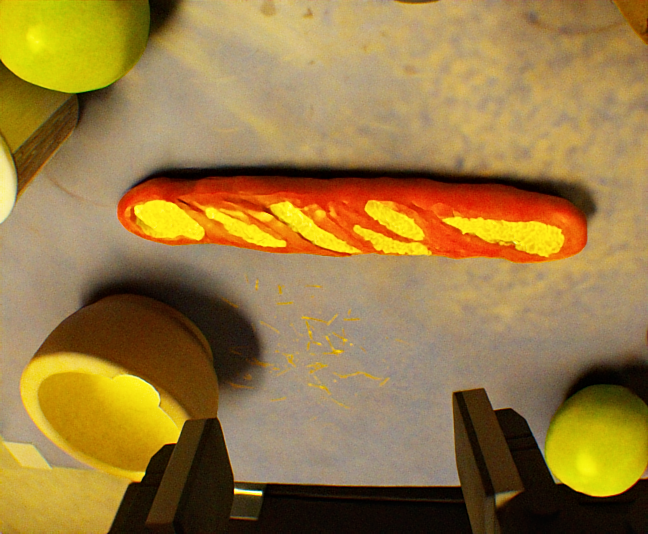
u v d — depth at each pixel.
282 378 0.431
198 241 0.338
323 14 0.273
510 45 0.267
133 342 0.355
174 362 0.363
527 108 0.284
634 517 0.086
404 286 0.363
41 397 0.384
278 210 0.314
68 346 0.347
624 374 0.377
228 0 0.276
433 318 0.374
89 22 0.233
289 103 0.304
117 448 0.423
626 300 0.341
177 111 0.317
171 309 0.404
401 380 0.413
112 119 0.326
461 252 0.310
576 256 0.330
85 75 0.251
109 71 0.257
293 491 0.756
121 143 0.335
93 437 0.420
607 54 0.260
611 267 0.330
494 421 0.119
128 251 0.383
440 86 0.285
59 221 0.378
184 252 0.376
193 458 0.121
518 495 0.096
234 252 0.369
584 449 0.343
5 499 2.132
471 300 0.361
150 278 0.394
